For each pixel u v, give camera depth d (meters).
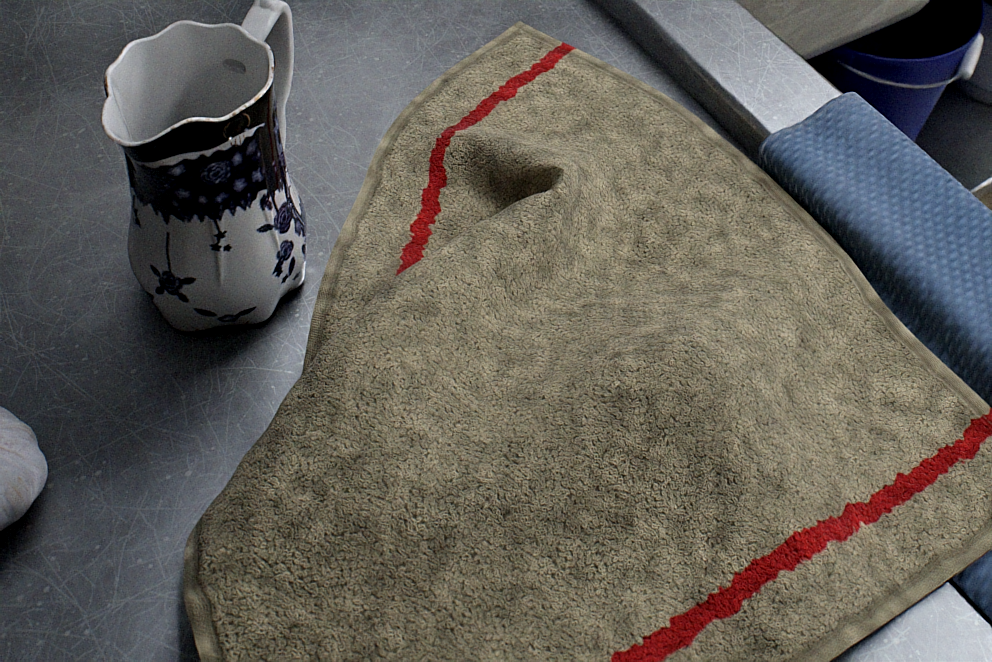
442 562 0.385
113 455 0.430
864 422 0.465
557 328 0.473
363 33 0.633
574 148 0.568
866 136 0.569
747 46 0.625
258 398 0.454
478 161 0.545
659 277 0.510
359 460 0.399
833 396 0.471
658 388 0.424
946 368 0.488
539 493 0.402
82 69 0.588
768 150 0.563
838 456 0.447
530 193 0.530
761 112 0.584
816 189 0.544
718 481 0.415
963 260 0.519
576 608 0.389
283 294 0.488
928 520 0.437
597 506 0.406
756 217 0.545
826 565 0.407
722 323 0.459
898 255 0.515
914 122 1.439
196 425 0.442
